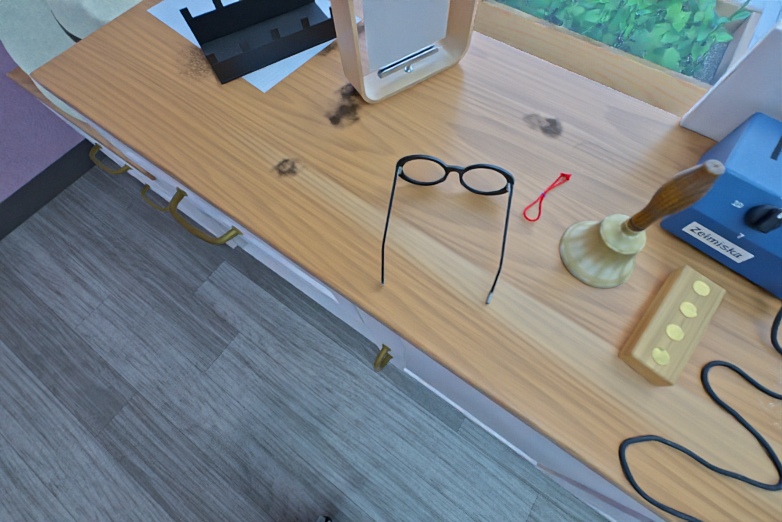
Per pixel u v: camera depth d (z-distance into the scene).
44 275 1.169
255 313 1.111
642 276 0.371
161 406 1.004
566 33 0.801
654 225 0.395
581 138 0.446
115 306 1.124
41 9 0.641
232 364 1.048
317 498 0.911
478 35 0.527
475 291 0.366
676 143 0.441
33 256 1.198
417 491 0.915
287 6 0.540
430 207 0.407
